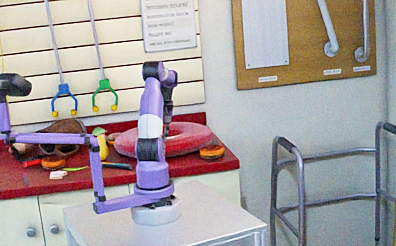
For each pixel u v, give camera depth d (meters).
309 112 2.825
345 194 2.948
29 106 2.551
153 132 1.757
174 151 2.256
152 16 2.573
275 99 2.780
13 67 2.506
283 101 2.789
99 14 2.533
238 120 2.765
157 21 2.582
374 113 2.893
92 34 2.544
